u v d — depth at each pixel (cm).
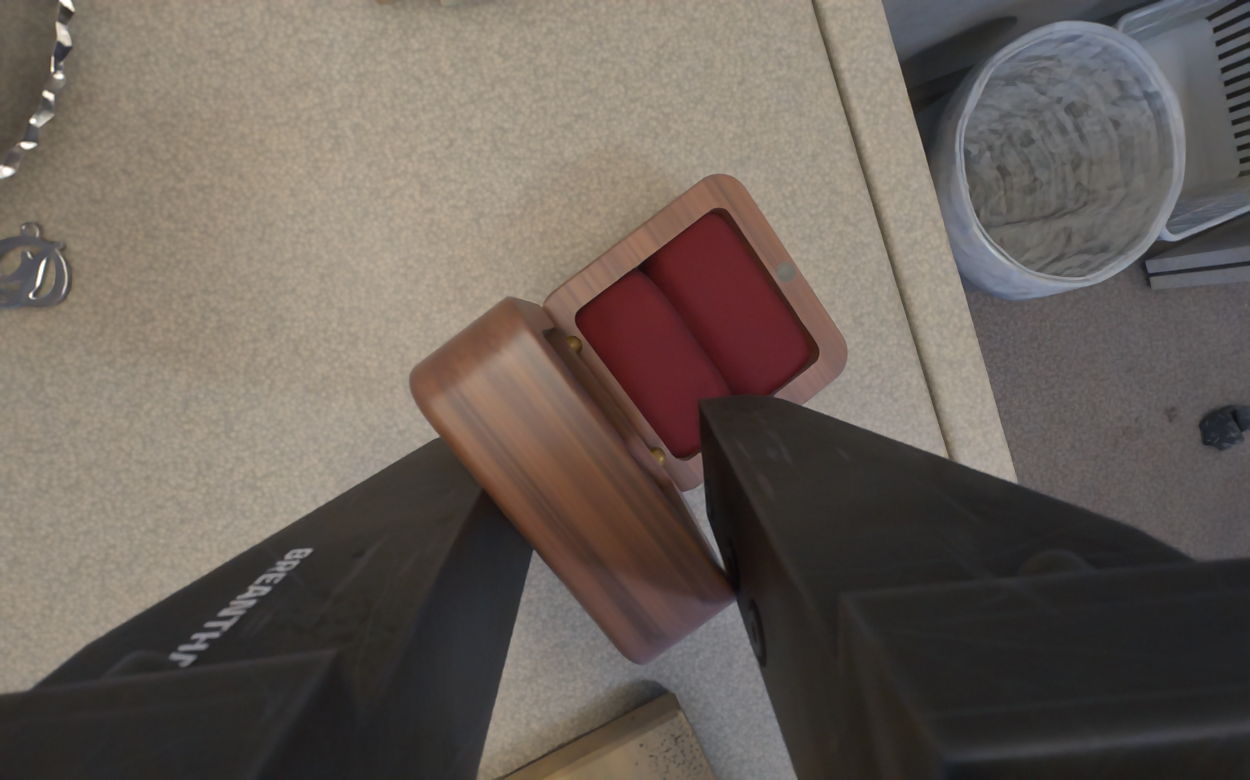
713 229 13.6
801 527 6.0
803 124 16.6
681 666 17.9
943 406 18.2
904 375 17.9
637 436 13.4
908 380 17.9
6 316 14.4
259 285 15.1
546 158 15.7
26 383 14.6
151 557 15.4
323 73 14.8
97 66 14.1
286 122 14.8
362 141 15.0
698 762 17.0
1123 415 125.5
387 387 15.8
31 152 14.1
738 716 18.3
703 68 16.0
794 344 14.2
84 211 14.3
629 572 8.3
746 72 16.2
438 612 5.9
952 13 68.4
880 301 17.5
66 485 15.0
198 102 14.4
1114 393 124.6
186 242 14.7
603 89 15.7
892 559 5.3
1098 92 80.6
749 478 7.3
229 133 14.6
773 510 6.5
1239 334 127.4
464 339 7.9
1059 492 125.4
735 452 8.2
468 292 15.8
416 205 15.4
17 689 15.3
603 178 16.0
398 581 6.0
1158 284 119.7
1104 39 72.9
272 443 15.5
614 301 13.5
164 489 15.3
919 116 85.9
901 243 17.4
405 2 14.8
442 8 15.0
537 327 8.5
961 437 18.3
